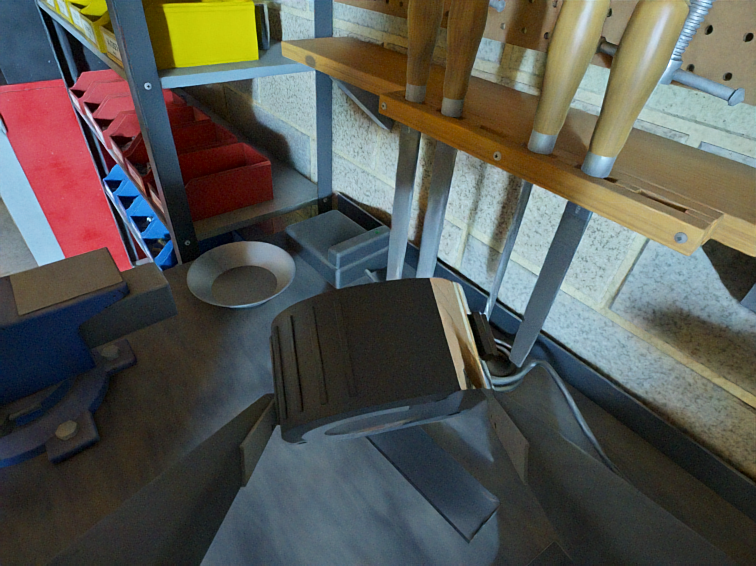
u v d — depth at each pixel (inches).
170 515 3.29
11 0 40.46
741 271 14.06
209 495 3.70
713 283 14.84
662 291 16.30
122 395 18.59
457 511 15.48
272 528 14.85
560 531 3.66
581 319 19.59
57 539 14.10
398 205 18.57
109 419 17.65
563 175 11.54
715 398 16.16
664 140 14.07
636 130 14.69
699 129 13.71
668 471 17.48
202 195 27.72
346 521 15.20
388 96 15.82
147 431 17.36
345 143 29.18
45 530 14.28
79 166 51.06
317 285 25.31
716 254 14.46
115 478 15.80
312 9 26.77
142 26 19.57
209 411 18.28
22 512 14.65
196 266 23.67
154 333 21.52
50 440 16.23
